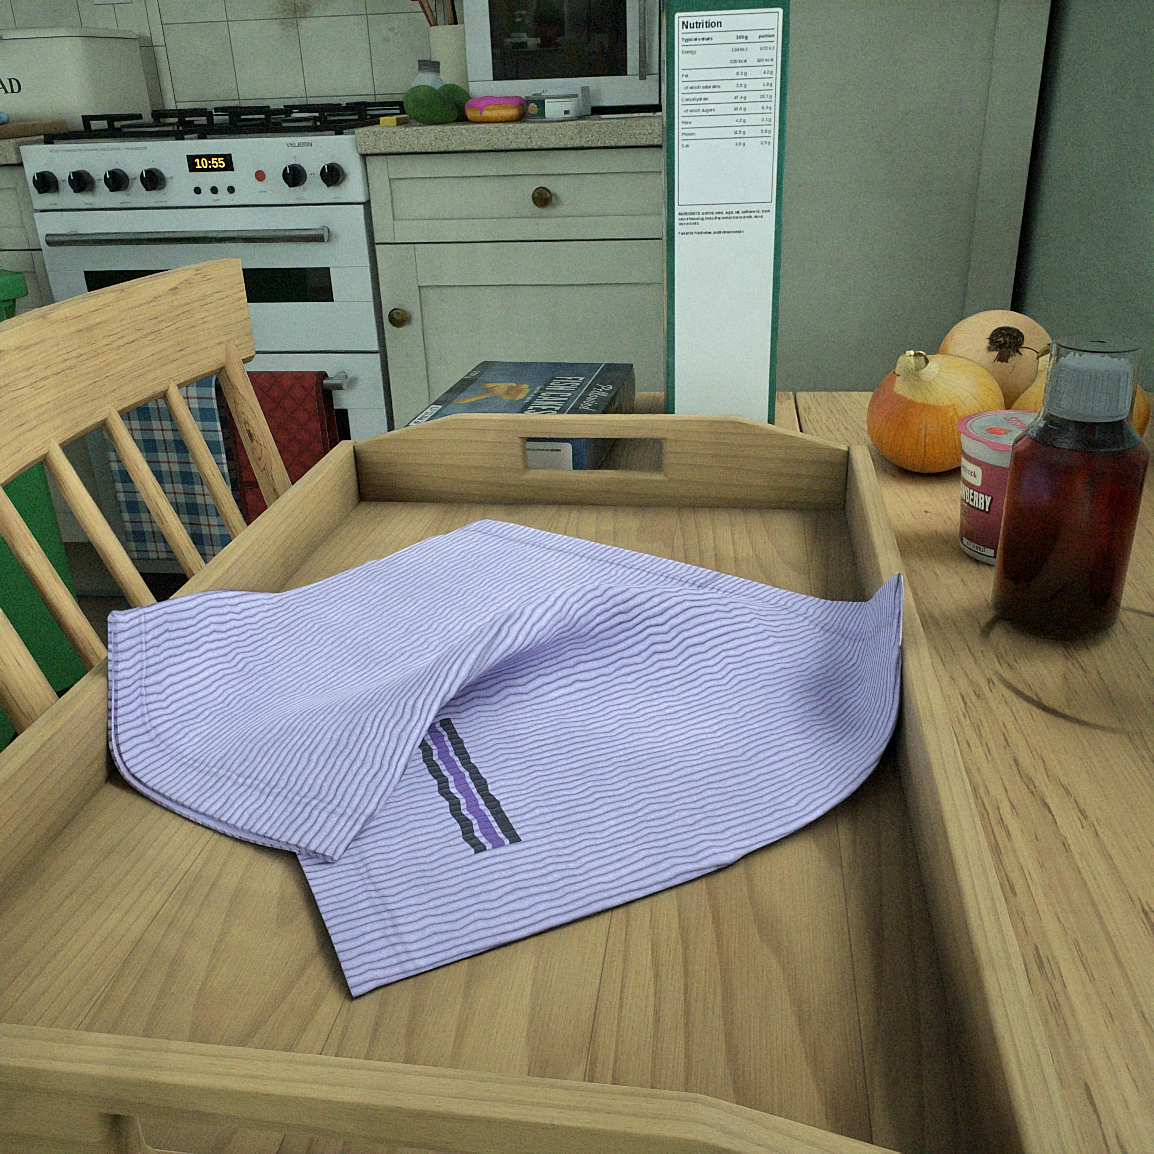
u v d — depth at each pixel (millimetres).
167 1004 301
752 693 431
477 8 1843
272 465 852
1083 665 465
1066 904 335
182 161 1810
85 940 325
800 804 362
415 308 1887
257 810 370
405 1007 297
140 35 2304
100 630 2156
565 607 425
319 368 1925
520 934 318
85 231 1877
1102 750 408
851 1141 205
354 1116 210
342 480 627
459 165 1777
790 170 1678
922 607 520
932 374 655
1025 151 1616
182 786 389
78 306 673
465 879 338
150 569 2150
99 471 2073
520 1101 207
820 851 348
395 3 2212
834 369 1797
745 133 592
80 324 676
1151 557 562
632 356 1879
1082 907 334
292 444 1912
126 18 2294
